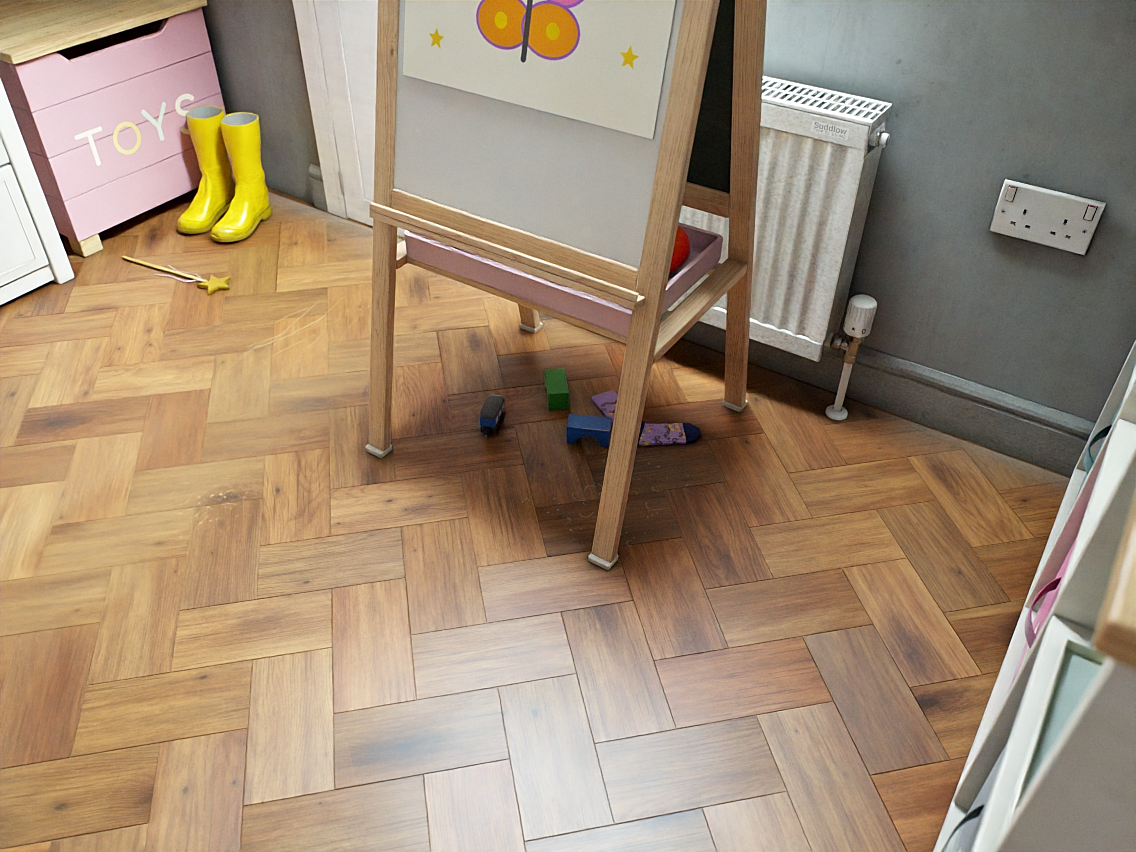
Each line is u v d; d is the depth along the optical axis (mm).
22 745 1260
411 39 1348
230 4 2260
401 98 1399
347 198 2372
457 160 1384
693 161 1458
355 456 1710
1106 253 1454
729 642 1392
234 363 1931
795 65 1570
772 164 1559
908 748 1259
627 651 1379
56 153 2107
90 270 2218
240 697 1318
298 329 2028
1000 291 1579
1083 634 884
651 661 1366
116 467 1686
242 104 2435
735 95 1325
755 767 1237
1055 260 1502
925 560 1518
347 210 2397
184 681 1338
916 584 1479
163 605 1444
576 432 1718
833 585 1477
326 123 2268
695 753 1252
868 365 1787
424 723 1287
